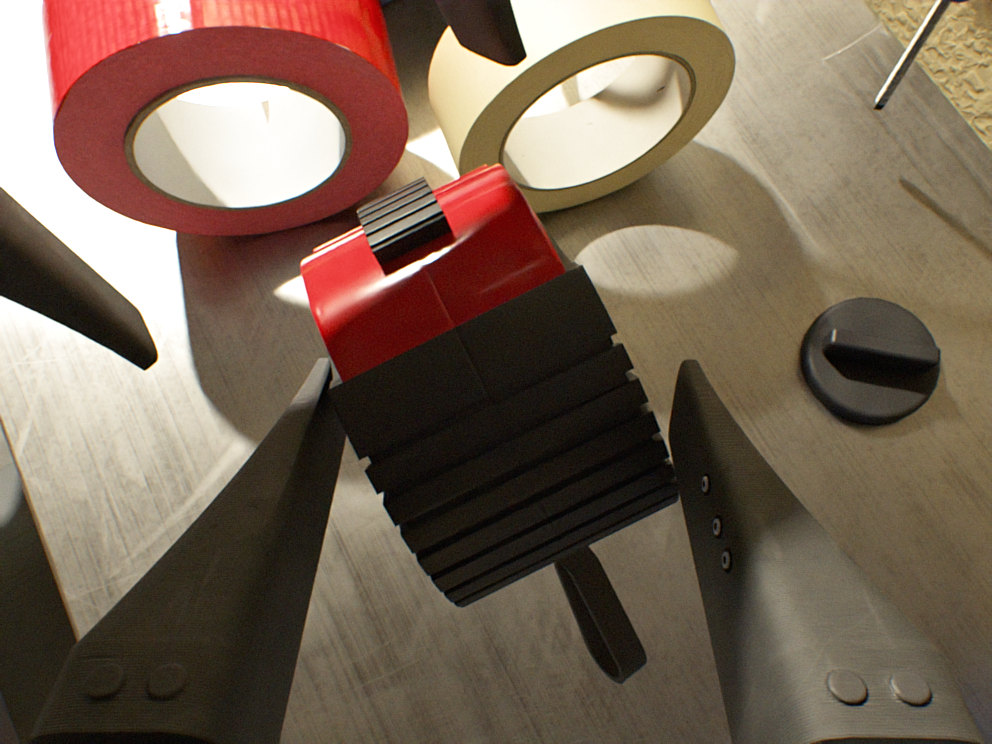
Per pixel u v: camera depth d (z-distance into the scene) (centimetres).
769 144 38.4
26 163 39.9
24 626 97.7
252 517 12.3
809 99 39.0
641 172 37.1
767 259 36.8
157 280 37.8
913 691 9.8
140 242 38.4
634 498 15.7
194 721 9.7
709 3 30.1
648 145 35.5
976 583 32.4
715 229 37.3
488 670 32.3
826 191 37.6
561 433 14.2
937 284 36.1
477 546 14.9
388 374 14.1
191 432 35.6
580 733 31.5
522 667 32.3
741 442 13.7
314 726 32.0
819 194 37.6
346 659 32.7
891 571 32.7
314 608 33.3
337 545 34.0
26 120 40.6
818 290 36.3
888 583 32.6
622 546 33.4
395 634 32.8
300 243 38.0
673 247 37.2
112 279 37.9
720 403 14.6
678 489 16.0
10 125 40.6
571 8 27.6
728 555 12.3
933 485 33.6
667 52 29.6
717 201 37.7
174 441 35.6
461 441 14.1
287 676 12.5
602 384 14.2
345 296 14.6
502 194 14.9
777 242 37.0
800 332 35.7
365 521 34.2
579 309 14.1
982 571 32.6
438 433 14.1
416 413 14.0
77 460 35.5
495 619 32.8
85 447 35.7
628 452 14.8
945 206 37.1
